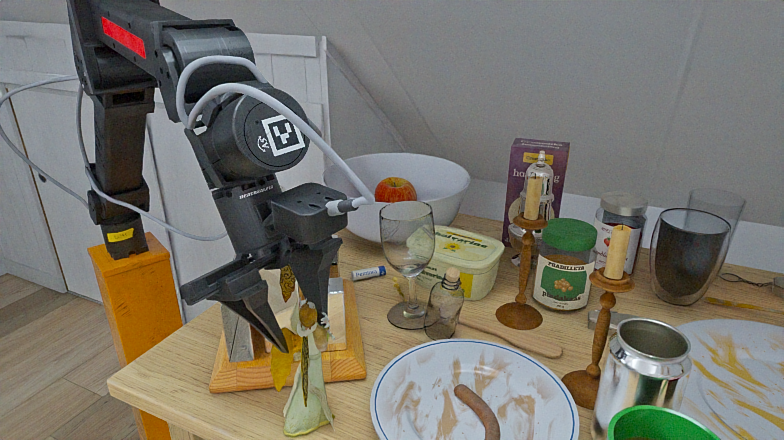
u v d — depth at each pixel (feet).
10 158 6.341
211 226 5.334
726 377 1.858
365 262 2.653
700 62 2.899
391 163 3.140
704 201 4.728
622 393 1.442
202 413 1.729
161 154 5.258
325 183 2.764
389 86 4.294
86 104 5.375
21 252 7.103
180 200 5.395
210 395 1.804
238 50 1.414
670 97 3.306
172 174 5.298
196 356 1.991
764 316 2.224
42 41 5.265
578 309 2.272
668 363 1.374
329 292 1.797
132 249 2.799
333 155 1.118
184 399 1.787
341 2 3.328
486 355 1.920
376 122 4.817
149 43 1.503
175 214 5.515
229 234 1.478
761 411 1.712
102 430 4.830
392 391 1.752
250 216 1.432
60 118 5.655
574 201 5.550
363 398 1.790
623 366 1.418
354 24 3.535
